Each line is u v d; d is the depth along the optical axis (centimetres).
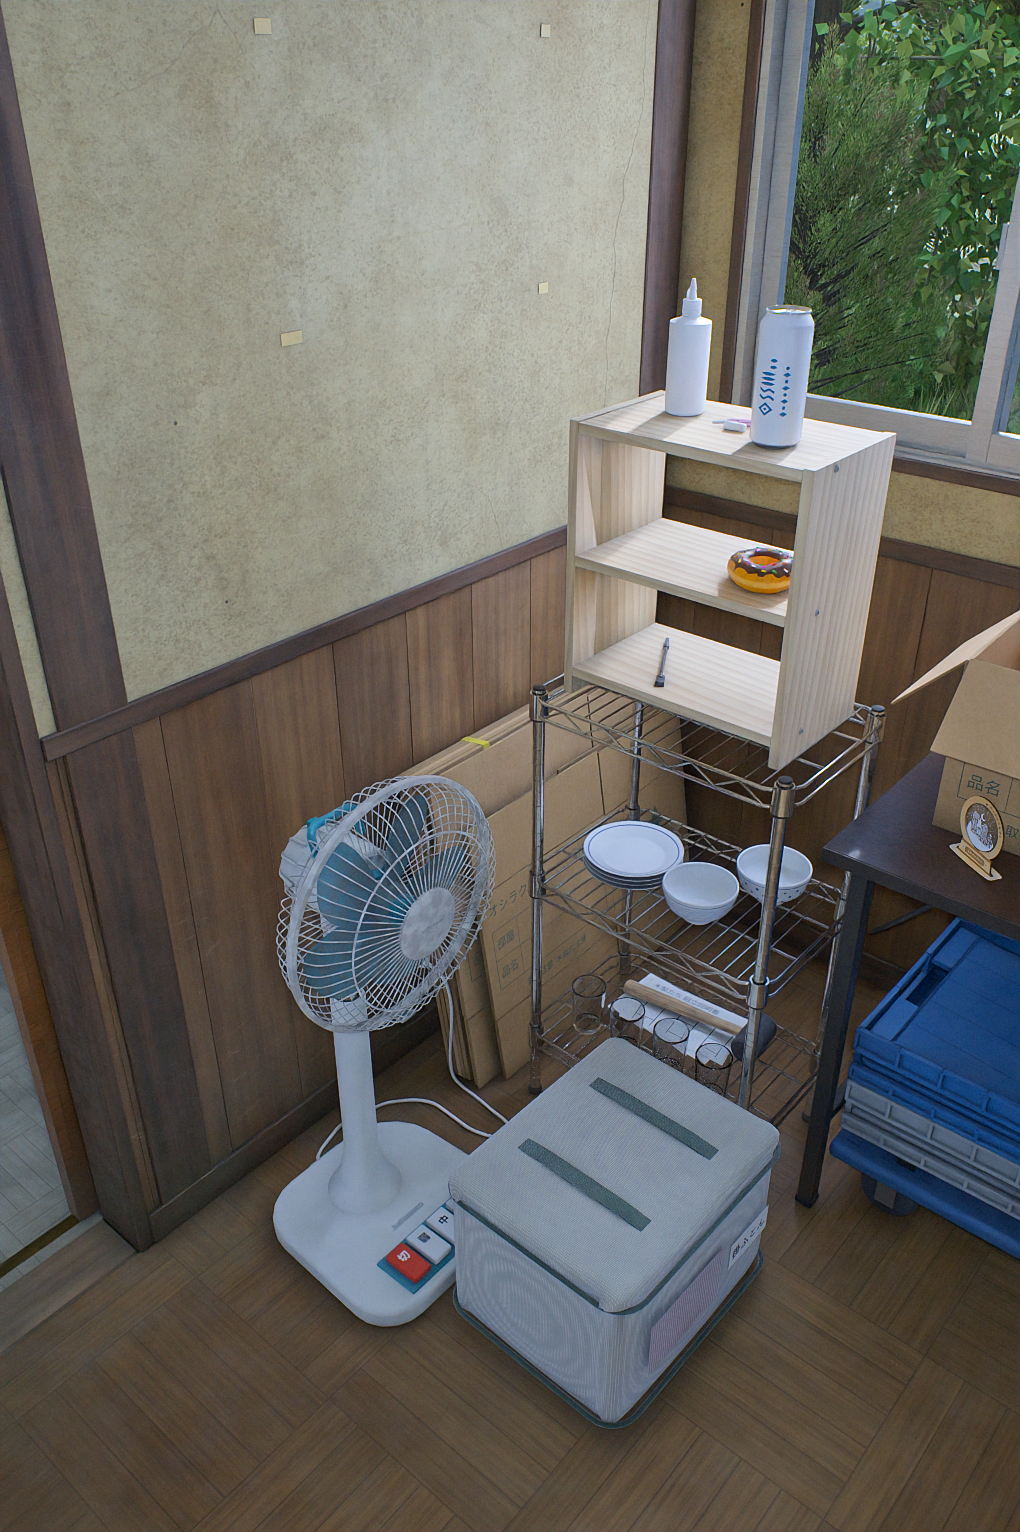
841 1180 215.0
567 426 216.1
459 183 178.1
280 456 169.7
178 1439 175.1
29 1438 175.3
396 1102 230.8
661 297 223.7
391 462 186.3
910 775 190.6
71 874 166.2
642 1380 174.1
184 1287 196.7
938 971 210.2
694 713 175.3
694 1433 175.6
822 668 169.6
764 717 173.0
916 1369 184.1
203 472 160.9
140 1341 188.4
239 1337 189.0
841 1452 173.2
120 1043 183.5
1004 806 169.8
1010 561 206.1
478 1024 229.6
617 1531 164.0
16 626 147.7
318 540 180.3
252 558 171.9
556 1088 191.0
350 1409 178.9
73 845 164.9
